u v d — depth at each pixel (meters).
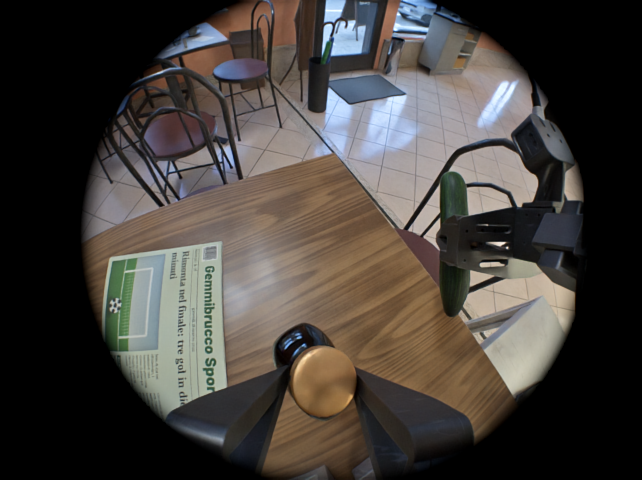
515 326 0.456
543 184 0.152
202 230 0.421
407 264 0.431
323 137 1.774
